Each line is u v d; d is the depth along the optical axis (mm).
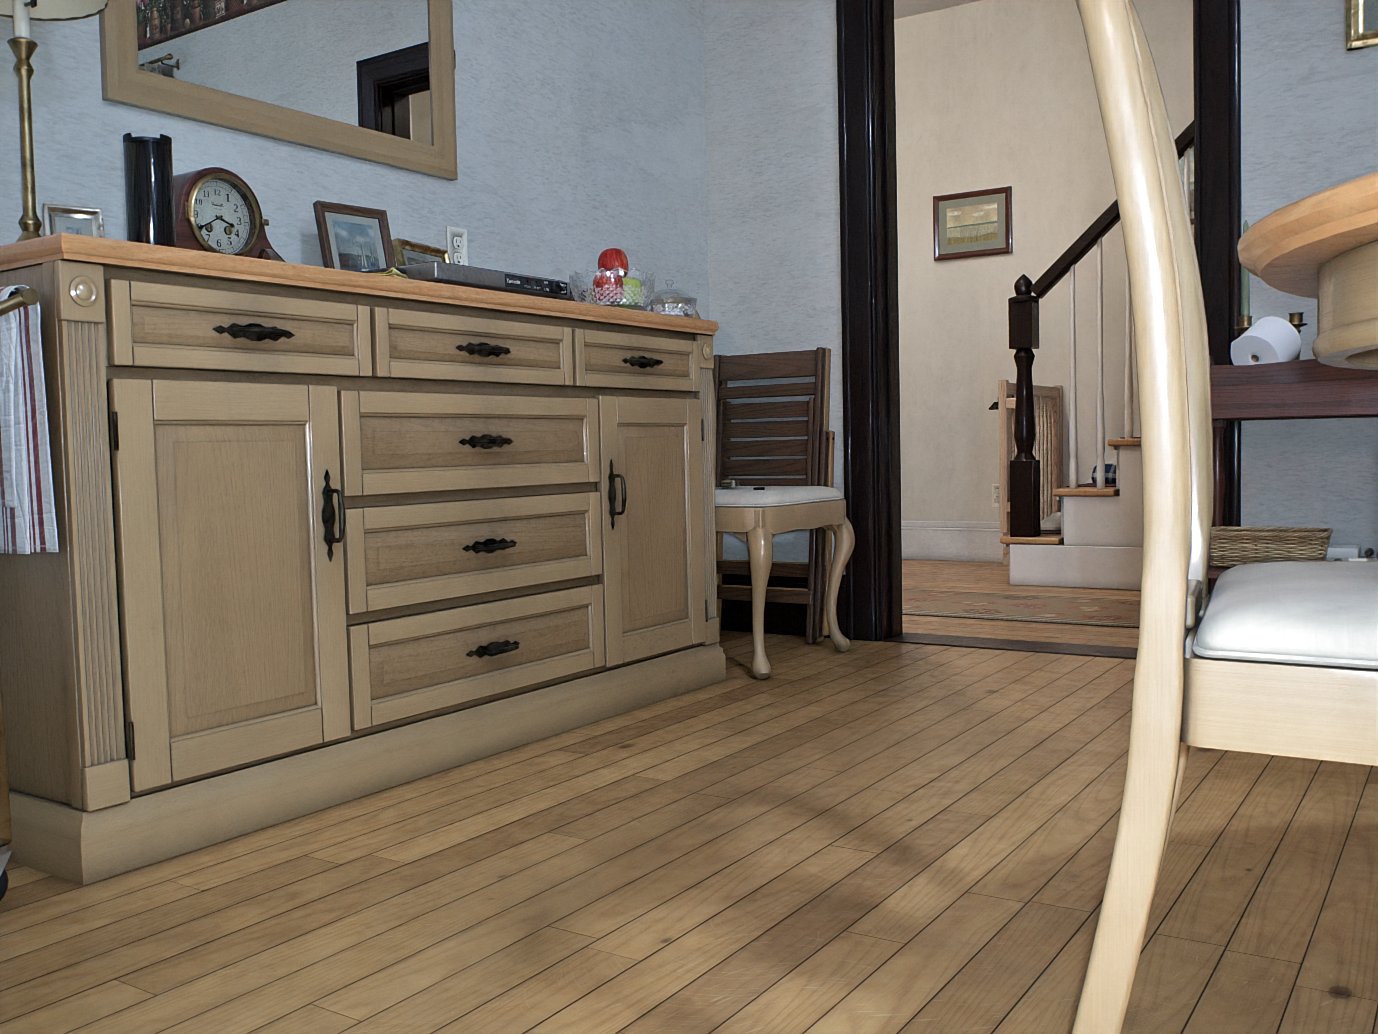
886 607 3788
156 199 1928
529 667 2555
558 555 2639
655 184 3765
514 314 2529
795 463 3808
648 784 2218
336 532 2122
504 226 3197
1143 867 892
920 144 6213
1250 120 3116
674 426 3006
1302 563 1123
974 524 6177
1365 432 3021
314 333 2078
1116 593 4789
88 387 1750
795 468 3807
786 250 3864
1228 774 2188
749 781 2223
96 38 2253
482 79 3118
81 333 1742
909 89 6225
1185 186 4722
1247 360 2962
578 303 2659
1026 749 2405
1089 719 2648
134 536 1804
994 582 5258
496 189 3169
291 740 2048
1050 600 4565
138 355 1805
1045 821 1947
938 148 6163
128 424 1793
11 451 1683
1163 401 848
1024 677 3136
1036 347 5096
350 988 1390
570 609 2675
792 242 3851
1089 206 5779
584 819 2016
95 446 1763
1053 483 5872
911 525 6362
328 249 2550
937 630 3955
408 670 2271
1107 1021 912
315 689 2101
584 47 3463
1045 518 5434
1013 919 1550
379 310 2195
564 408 2637
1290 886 1635
